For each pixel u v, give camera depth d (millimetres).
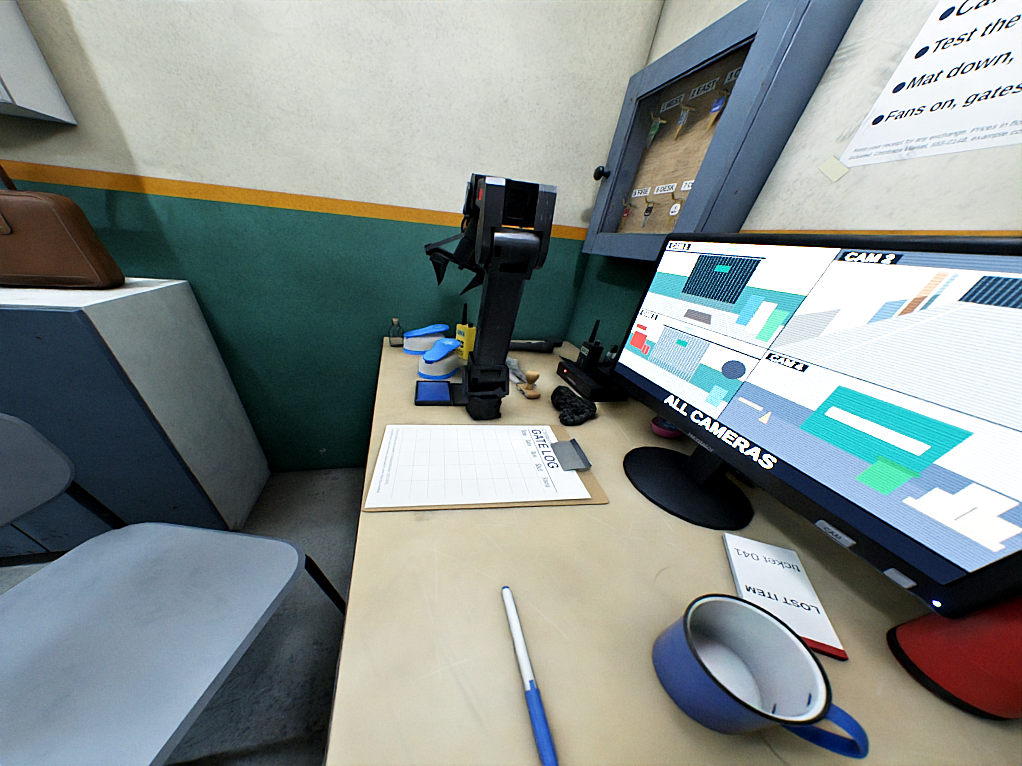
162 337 770
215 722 680
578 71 771
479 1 672
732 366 404
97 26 597
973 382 233
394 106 744
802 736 230
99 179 720
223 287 899
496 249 445
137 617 499
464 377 599
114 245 795
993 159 336
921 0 377
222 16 619
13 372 608
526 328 1174
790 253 339
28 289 650
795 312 337
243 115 704
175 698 421
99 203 744
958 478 241
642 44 764
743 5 476
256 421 1186
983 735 260
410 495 433
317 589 944
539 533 400
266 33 642
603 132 856
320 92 707
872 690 281
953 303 240
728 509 456
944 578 249
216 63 652
